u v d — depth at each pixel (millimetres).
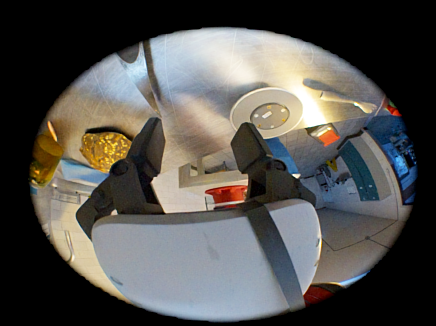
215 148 159
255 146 57
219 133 125
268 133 104
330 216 2471
